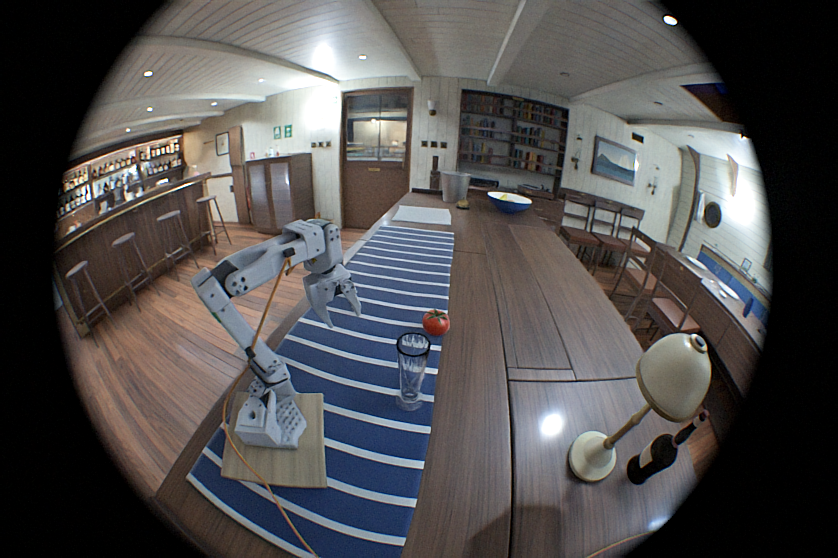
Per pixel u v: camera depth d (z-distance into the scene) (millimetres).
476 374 420
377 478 243
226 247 2902
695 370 106
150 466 428
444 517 194
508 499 208
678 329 972
